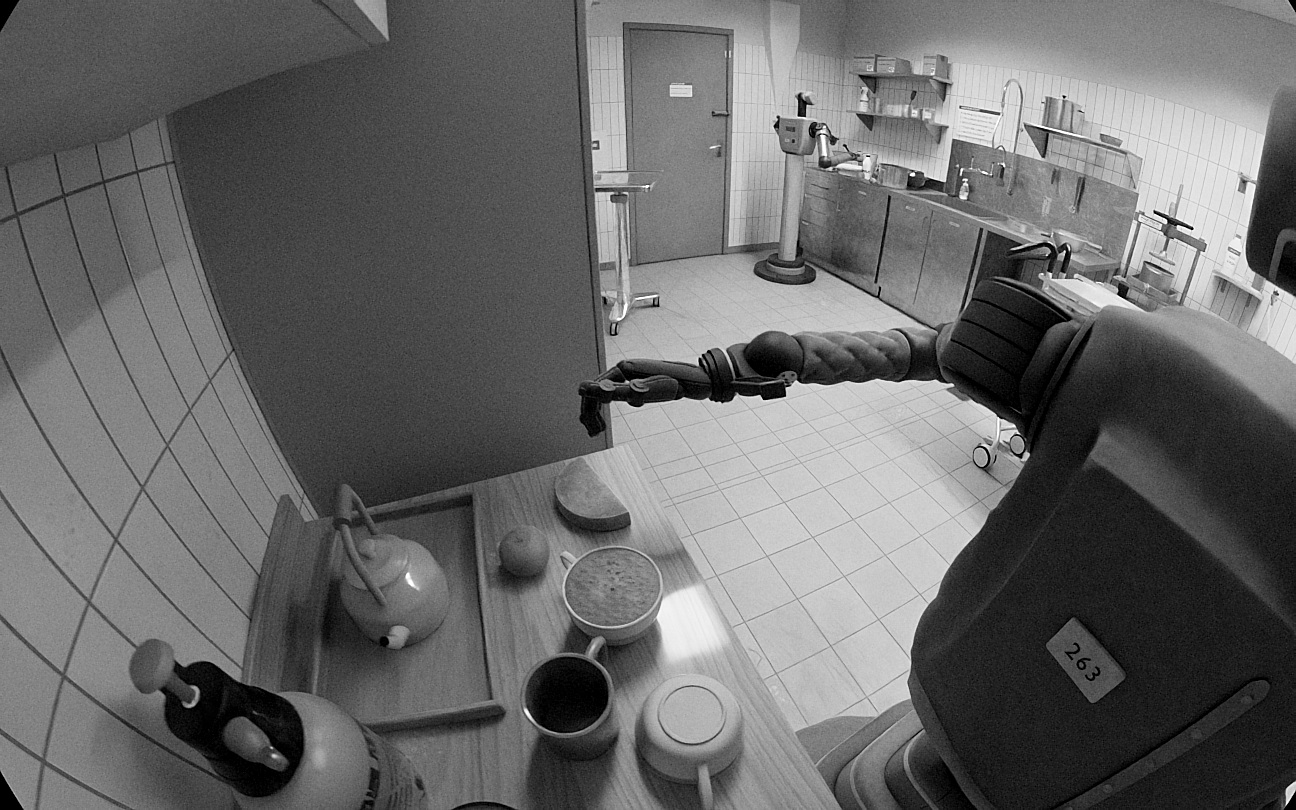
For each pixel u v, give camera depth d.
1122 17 1.366
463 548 0.582
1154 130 1.526
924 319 3.161
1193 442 0.172
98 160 0.220
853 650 1.283
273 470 0.570
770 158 4.045
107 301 0.255
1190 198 1.461
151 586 0.259
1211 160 1.250
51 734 0.091
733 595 1.486
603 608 0.447
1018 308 0.288
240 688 0.187
